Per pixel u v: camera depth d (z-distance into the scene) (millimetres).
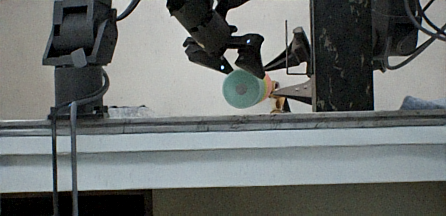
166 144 1107
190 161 1118
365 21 1296
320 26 1297
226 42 1477
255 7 2135
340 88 1296
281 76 2133
